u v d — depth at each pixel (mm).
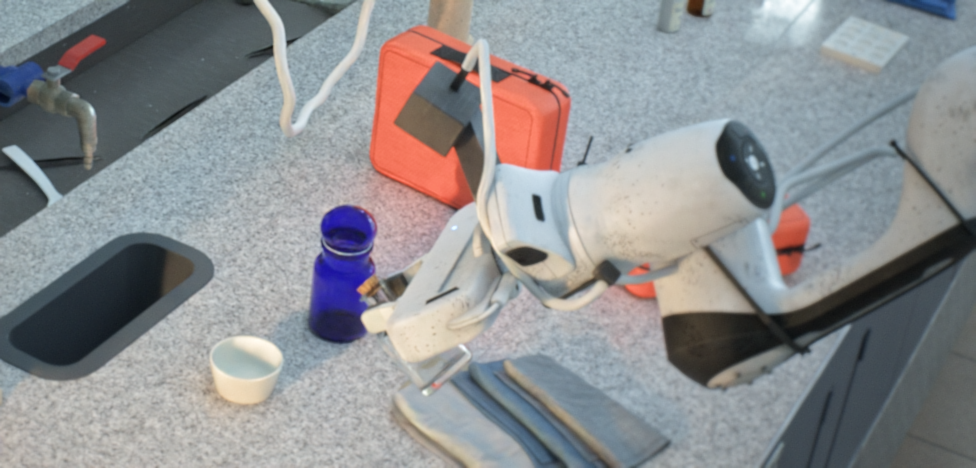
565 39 2475
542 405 1757
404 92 2075
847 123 2318
